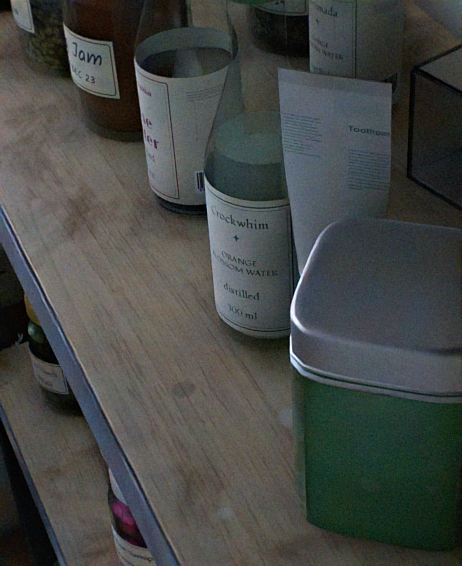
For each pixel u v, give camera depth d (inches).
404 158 29.78
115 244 27.80
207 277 26.68
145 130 27.47
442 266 19.34
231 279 23.75
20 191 29.68
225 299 24.29
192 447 22.80
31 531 59.21
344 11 28.75
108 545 43.36
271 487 21.93
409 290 18.94
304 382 19.04
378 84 19.81
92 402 24.15
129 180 29.76
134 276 26.86
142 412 23.59
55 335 26.35
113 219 28.55
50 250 27.77
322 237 20.06
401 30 29.82
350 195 21.51
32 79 33.89
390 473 19.63
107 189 29.52
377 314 18.55
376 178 21.14
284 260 23.15
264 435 22.93
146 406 23.71
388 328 18.29
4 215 29.25
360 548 20.77
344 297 18.90
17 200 29.39
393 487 19.82
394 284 19.07
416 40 34.29
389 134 20.41
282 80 20.49
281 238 22.80
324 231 20.19
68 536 43.78
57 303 26.30
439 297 18.77
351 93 20.12
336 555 20.68
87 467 46.30
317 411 19.29
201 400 23.75
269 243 22.84
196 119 26.52
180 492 21.97
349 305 18.75
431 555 20.57
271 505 21.61
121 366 24.64
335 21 29.02
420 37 34.41
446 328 18.21
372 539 20.82
